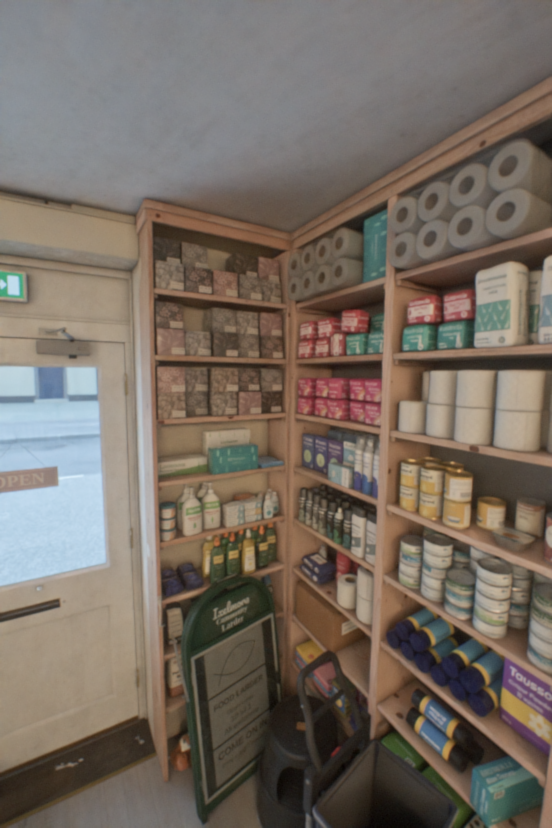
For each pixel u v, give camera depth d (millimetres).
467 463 1217
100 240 1433
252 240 1574
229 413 1614
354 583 1487
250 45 701
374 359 1268
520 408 873
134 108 873
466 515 1043
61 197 1322
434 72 758
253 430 1880
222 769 1510
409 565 1183
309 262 1485
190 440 1712
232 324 1595
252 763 1597
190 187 1254
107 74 770
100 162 1101
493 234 906
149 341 1397
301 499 1719
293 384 1717
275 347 1696
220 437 1682
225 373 1575
